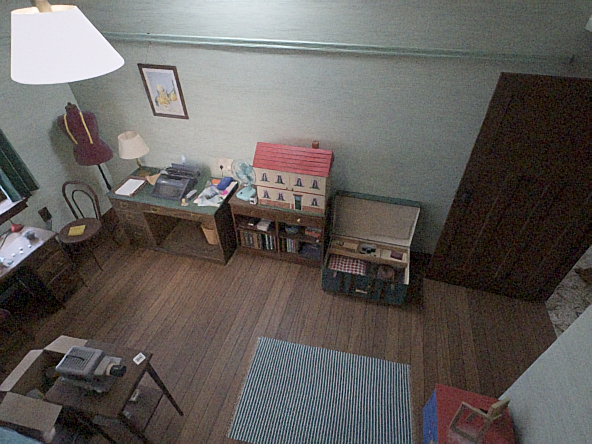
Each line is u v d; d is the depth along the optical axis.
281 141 3.095
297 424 2.394
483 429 1.858
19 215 3.093
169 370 2.712
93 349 1.739
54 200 3.409
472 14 2.105
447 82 2.395
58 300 3.078
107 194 3.346
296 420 2.414
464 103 2.455
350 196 3.141
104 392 1.727
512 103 2.174
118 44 2.907
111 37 2.862
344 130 2.852
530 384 1.935
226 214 3.389
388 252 3.349
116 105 3.347
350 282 3.129
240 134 3.168
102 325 3.041
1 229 2.962
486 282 3.202
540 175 2.402
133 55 2.936
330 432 2.353
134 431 1.865
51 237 2.870
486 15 2.089
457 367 2.707
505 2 2.024
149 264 3.616
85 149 3.273
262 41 2.540
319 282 3.398
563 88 2.027
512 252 2.895
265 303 3.206
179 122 3.272
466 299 3.219
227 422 2.413
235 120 3.083
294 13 2.376
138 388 2.173
